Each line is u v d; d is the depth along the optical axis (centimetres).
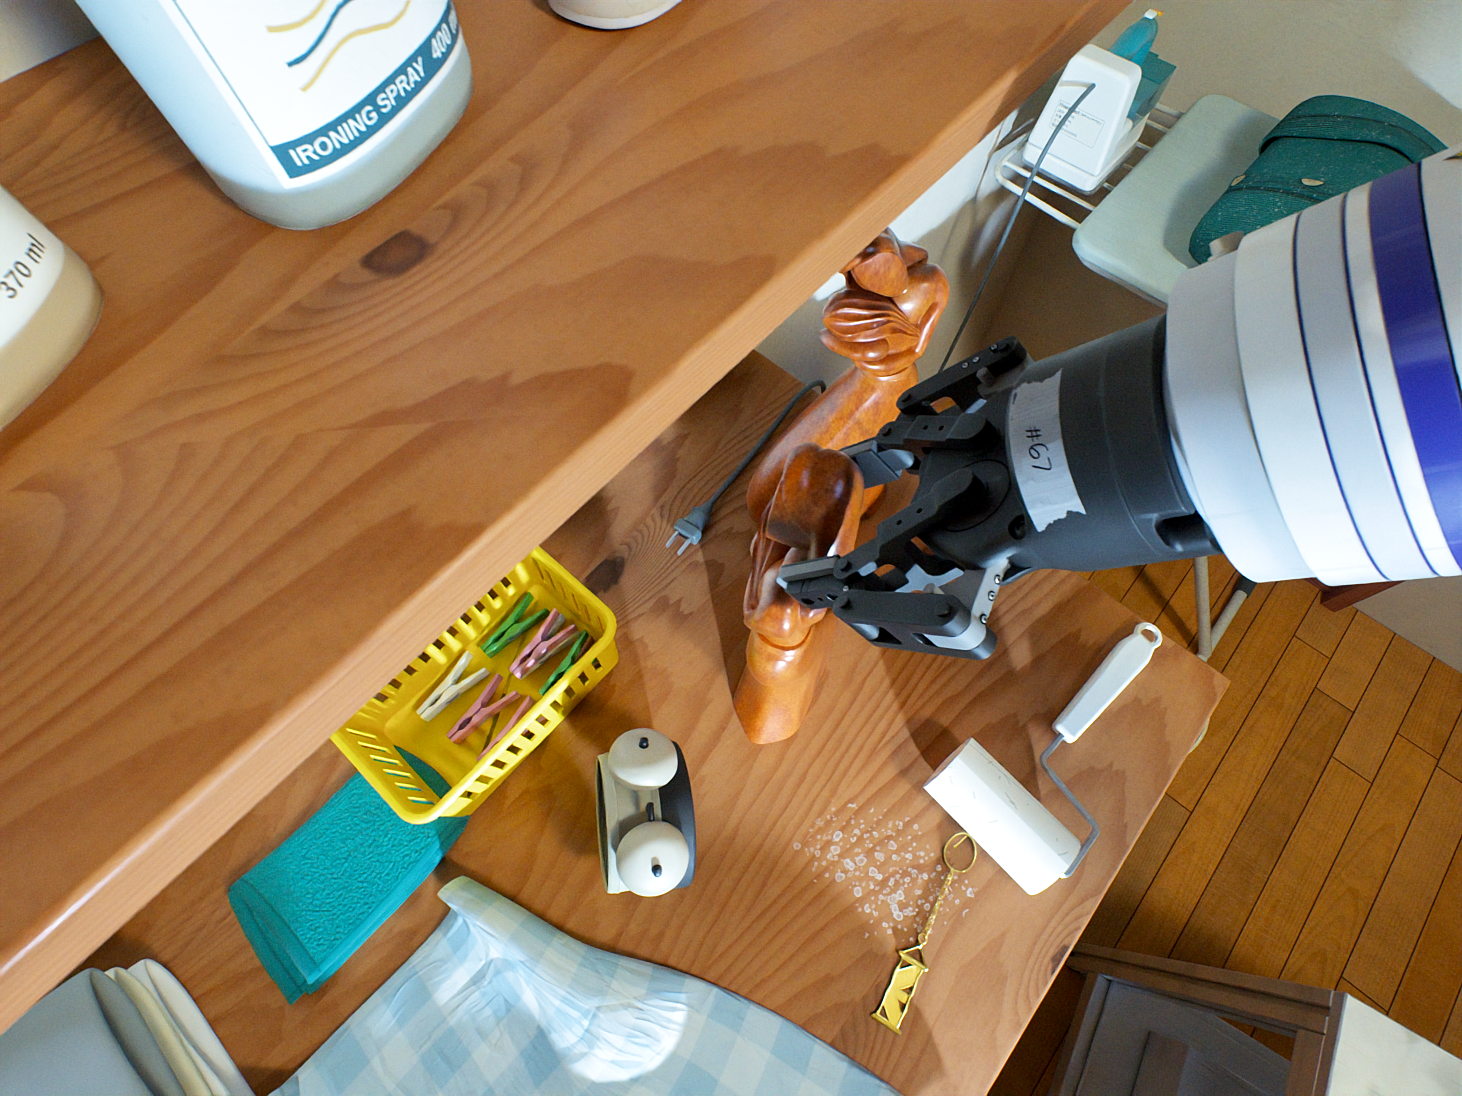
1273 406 16.4
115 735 14.2
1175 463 19.7
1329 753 135.2
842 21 24.0
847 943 51.5
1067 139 84.6
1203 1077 93.7
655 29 23.8
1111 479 20.5
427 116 20.1
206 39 15.2
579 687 55.1
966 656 24.9
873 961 51.0
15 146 21.2
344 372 17.9
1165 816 130.5
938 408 167.7
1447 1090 63.6
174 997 49.4
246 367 17.9
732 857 53.8
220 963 51.0
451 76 20.5
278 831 54.6
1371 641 144.3
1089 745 57.3
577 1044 46.1
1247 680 140.9
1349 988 119.5
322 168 18.3
